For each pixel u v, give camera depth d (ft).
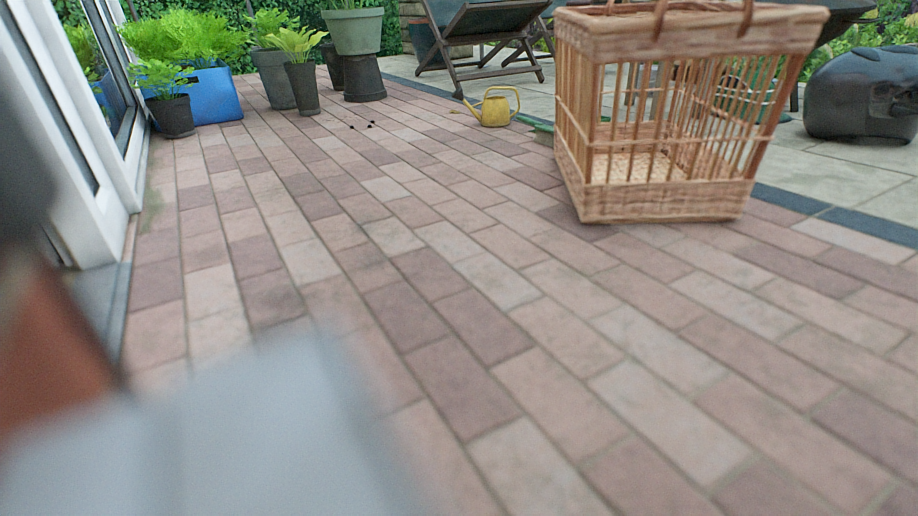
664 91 2.967
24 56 3.336
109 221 3.583
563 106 4.200
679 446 1.861
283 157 5.574
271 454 0.354
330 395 0.404
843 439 1.856
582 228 3.554
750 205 3.733
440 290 2.927
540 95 7.868
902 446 1.808
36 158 0.427
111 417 0.404
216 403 0.403
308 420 0.381
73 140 3.748
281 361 0.445
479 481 1.783
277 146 6.007
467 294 2.866
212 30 6.913
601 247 3.281
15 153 0.385
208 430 0.378
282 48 7.753
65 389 0.542
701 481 1.728
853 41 17.697
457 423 2.025
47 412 0.487
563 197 4.079
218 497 0.326
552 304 2.732
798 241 3.204
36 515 0.329
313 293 2.974
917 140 4.867
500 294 2.850
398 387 2.228
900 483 1.689
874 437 1.849
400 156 5.356
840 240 3.180
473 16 7.834
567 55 3.964
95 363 0.654
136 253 3.601
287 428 0.375
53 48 3.530
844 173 4.210
